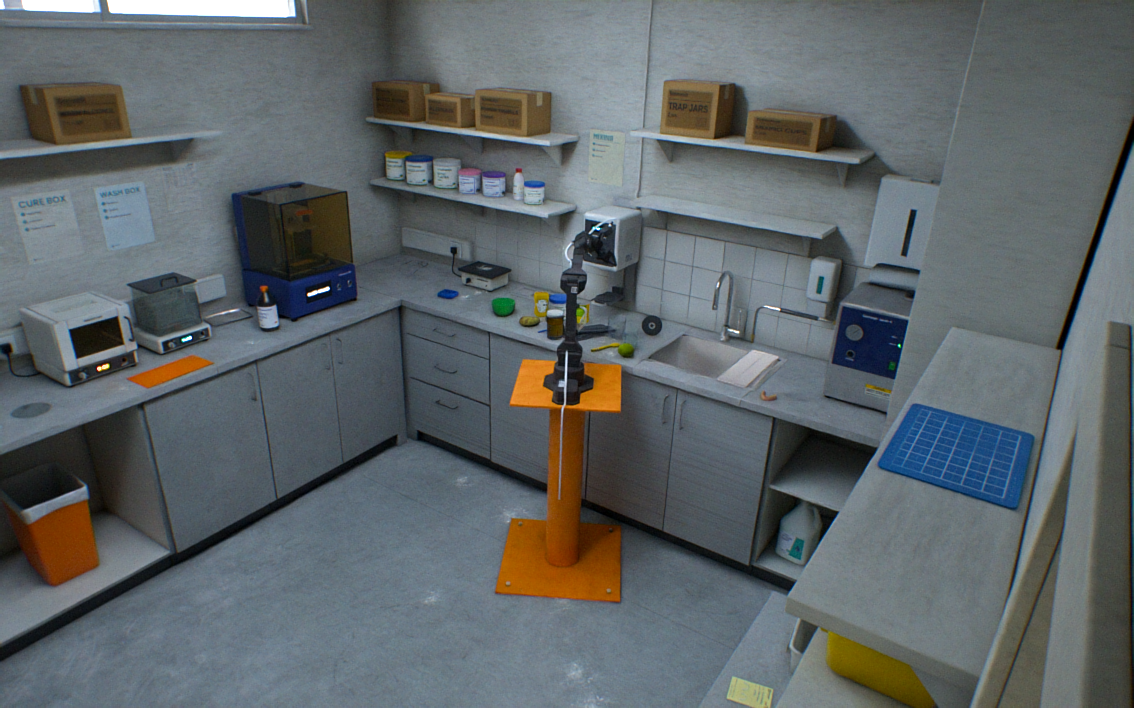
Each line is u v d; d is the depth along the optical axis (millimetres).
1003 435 1149
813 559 875
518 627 3148
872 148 3082
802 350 3534
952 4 2767
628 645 3075
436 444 4436
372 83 4168
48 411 2844
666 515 3556
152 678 2851
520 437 3926
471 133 3877
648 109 3572
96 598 3158
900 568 865
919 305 1635
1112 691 228
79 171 3167
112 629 3068
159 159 3425
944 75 2855
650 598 3329
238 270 3906
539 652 3027
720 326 3732
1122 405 404
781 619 1967
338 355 3822
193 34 3404
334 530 3695
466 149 4262
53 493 3259
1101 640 247
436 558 3530
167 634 3052
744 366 3587
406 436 4452
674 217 3685
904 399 1722
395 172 4356
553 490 3329
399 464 4249
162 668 2895
